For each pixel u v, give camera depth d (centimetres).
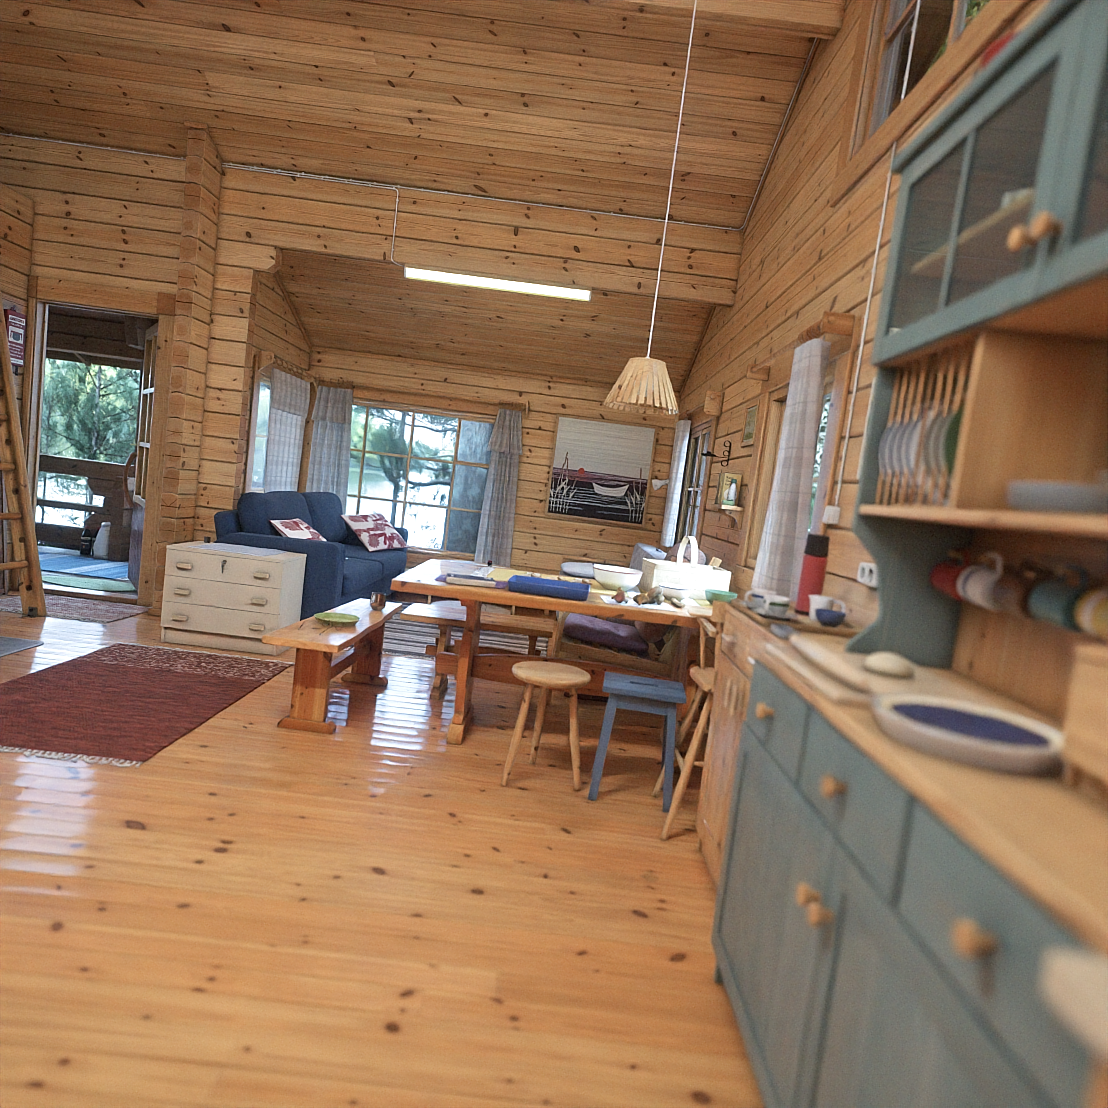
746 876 173.5
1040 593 140.0
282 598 454.4
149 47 446.2
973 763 107.7
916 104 252.3
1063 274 112.0
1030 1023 75.5
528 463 743.4
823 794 125.2
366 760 311.6
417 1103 146.5
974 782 100.9
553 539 746.2
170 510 516.7
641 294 533.3
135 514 603.8
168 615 451.7
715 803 244.8
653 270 525.7
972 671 175.5
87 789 257.5
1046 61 124.0
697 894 237.5
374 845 242.7
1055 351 137.2
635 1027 174.7
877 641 184.5
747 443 426.6
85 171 523.3
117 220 525.8
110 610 518.0
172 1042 154.2
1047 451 138.7
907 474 165.7
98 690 354.9
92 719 318.3
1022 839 83.4
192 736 314.8
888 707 121.3
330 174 521.0
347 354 731.4
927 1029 93.9
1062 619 134.0
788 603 232.3
